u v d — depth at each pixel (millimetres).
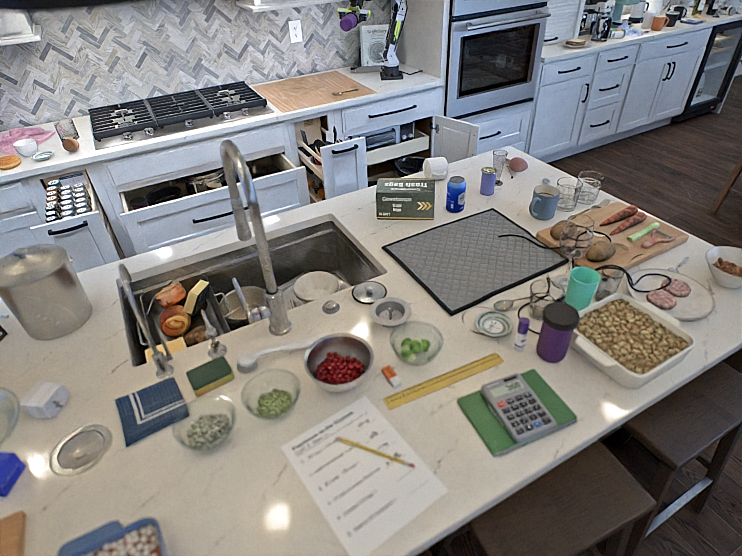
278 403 1066
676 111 4397
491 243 1537
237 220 1255
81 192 2154
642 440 1291
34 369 1192
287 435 1015
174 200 2302
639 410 1049
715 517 1721
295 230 1709
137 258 1558
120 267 1041
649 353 1100
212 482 938
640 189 3623
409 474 934
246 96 2834
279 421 1043
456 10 2744
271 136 2635
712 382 1428
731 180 3135
